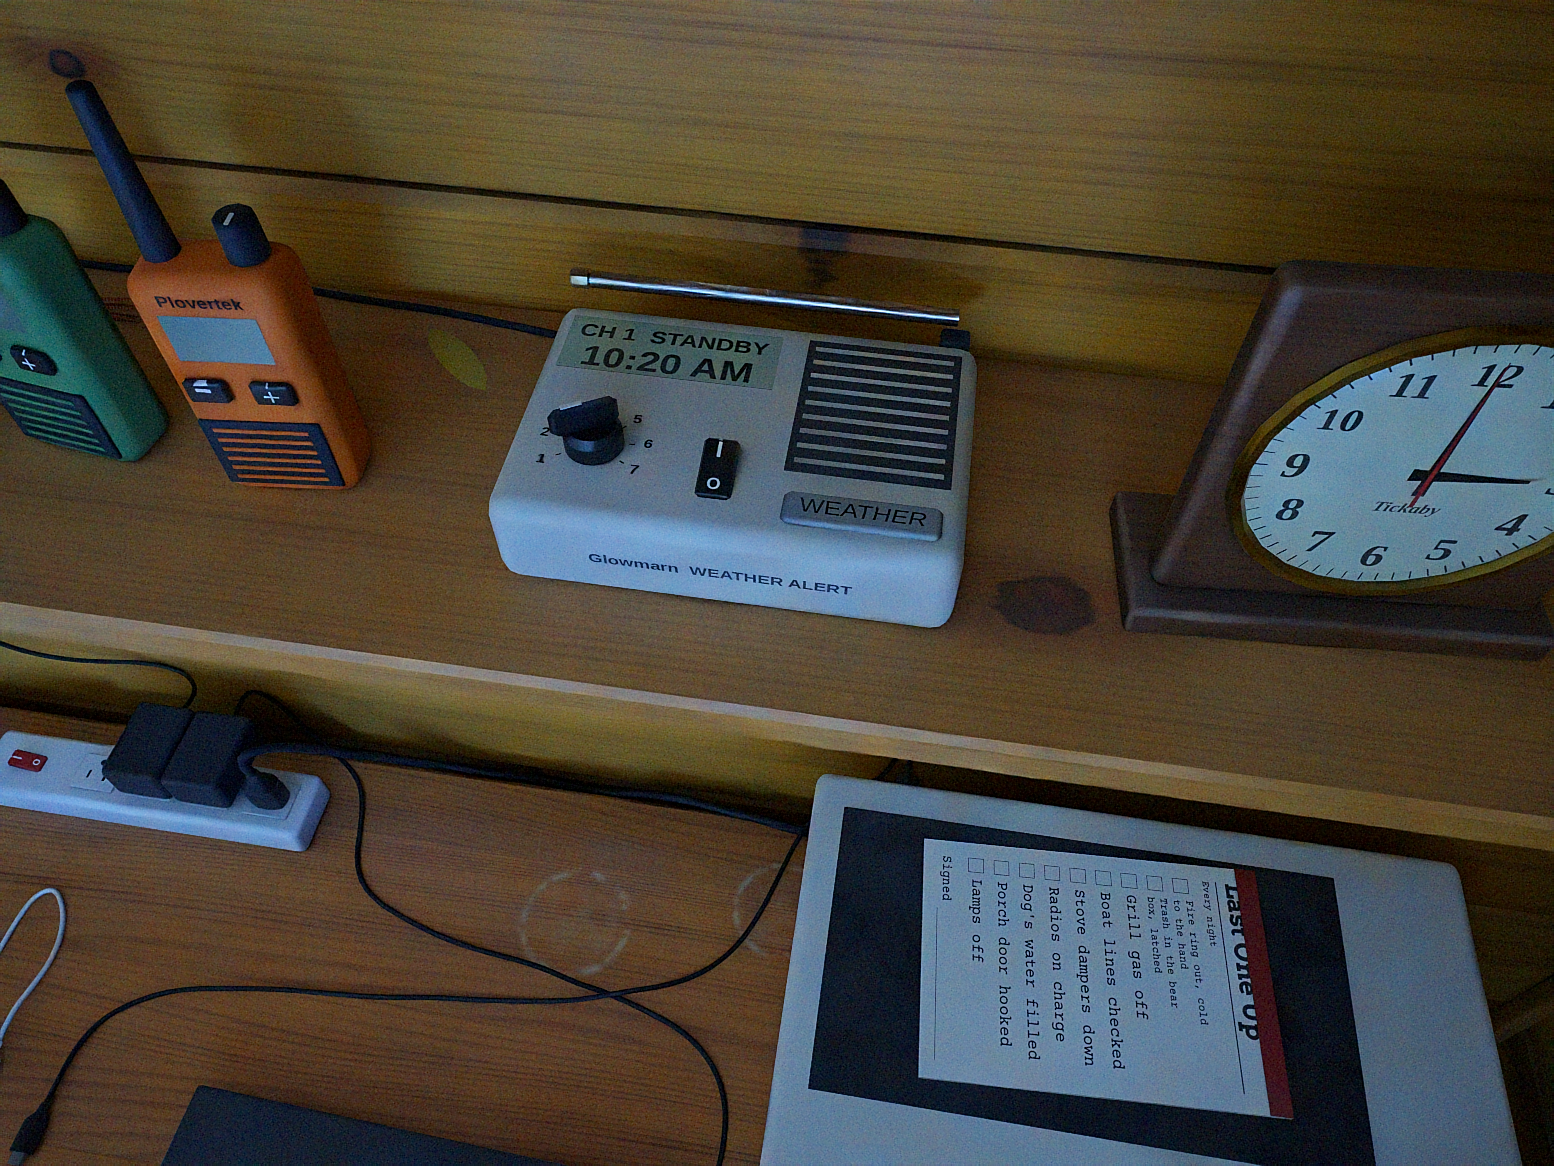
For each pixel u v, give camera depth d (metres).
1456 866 0.809
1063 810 0.719
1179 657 0.411
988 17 0.392
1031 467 0.466
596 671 0.406
